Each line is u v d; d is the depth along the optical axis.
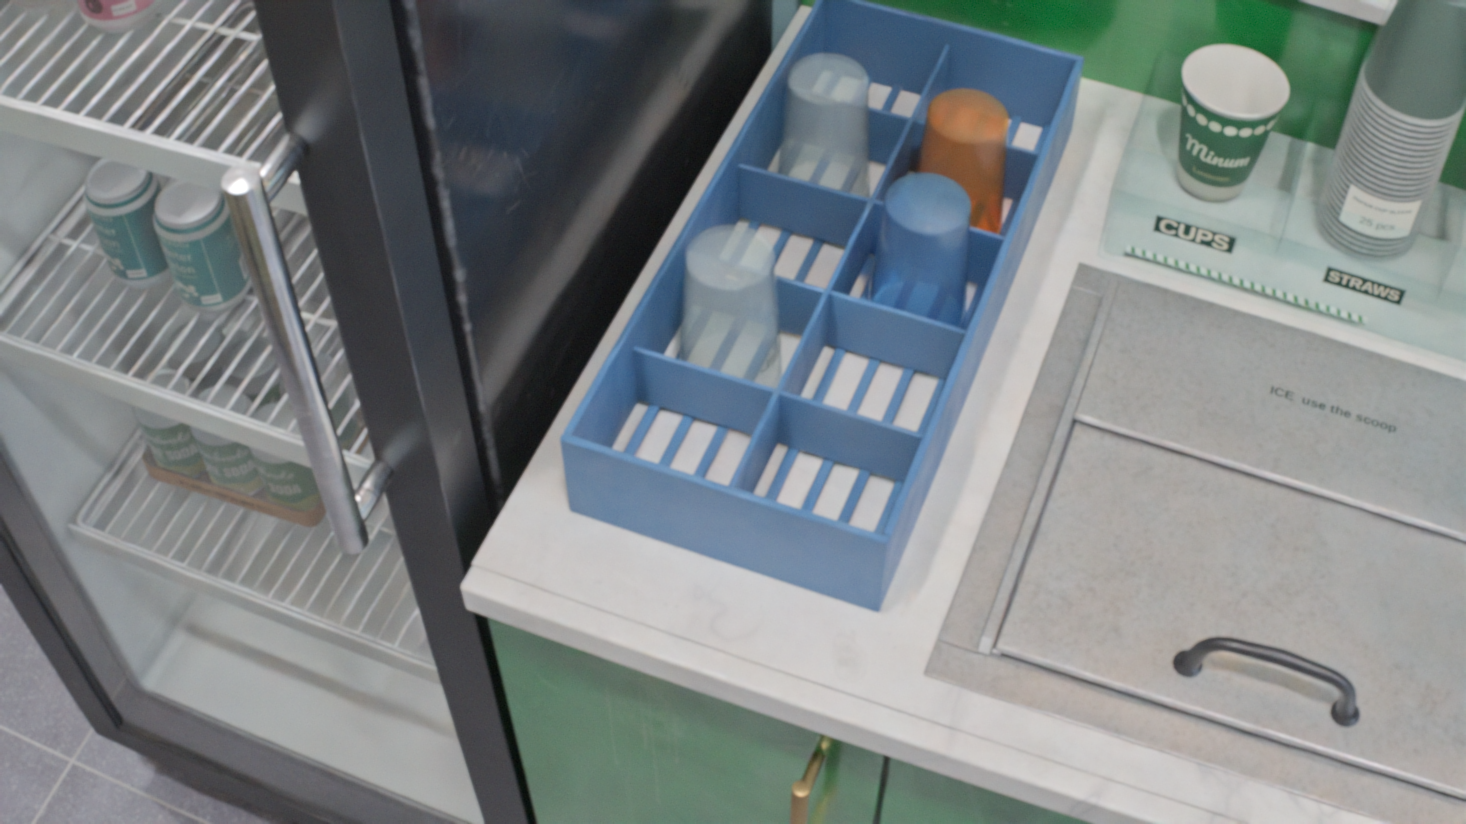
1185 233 1.271
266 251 0.910
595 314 1.335
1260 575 1.132
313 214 0.967
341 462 1.071
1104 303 1.269
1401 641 1.096
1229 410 1.205
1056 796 1.064
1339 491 1.160
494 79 1.028
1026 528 1.150
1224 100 1.352
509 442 1.243
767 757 1.225
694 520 1.140
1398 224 1.280
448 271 1.071
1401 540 1.145
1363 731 1.057
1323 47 1.326
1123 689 1.087
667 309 1.250
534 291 1.200
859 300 1.222
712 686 1.128
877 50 1.424
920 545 1.173
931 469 1.171
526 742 1.377
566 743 1.346
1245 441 1.188
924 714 1.094
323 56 0.856
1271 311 1.293
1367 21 1.288
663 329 1.255
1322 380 1.220
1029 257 1.331
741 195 1.331
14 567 1.628
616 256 1.340
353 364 1.075
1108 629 1.111
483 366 1.154
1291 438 1.189
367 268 0.987
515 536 1.186
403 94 0.923
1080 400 1.214
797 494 1.201
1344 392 1.213
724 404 1.207
